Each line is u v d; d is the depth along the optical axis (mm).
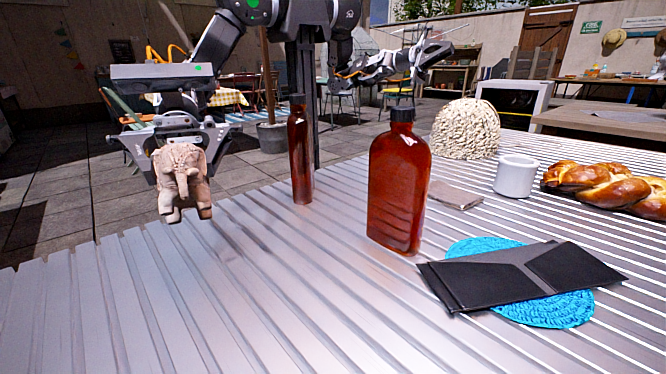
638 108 1623
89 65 5394
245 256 443
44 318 332
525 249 416
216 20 623
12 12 4590
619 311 325
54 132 4872
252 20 653
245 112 6321
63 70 5190
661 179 534
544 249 416
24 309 343
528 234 472
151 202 2330
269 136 3362
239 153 3525
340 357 295
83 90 5453
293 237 477
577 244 449
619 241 449
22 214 2178
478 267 376
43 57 4977
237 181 2705
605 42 5269
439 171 748
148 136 383
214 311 338
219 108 6974
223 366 276
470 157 817
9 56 4721
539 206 565
